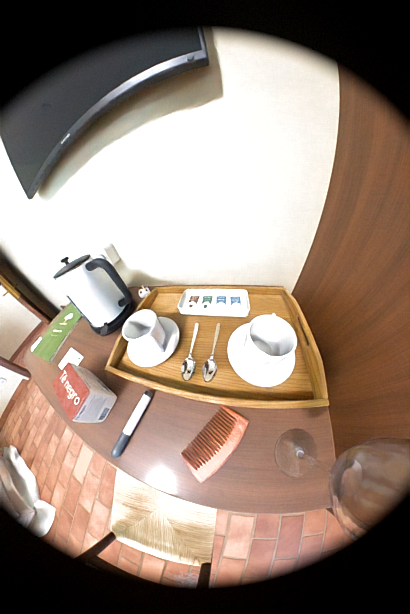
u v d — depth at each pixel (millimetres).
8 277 701
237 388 181
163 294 408
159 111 101
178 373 215
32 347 323
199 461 114
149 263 420
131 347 251
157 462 115
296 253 287
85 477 325
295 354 199
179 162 186
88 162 171
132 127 123
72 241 378
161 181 221
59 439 477
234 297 333
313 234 235
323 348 214
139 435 145
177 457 121
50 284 710
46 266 538
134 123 116
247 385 181
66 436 510
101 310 286
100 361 259
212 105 90
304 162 132
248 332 168
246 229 279
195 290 355
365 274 116
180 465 112
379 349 88
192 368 216
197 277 431
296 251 283
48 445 413
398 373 53
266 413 149
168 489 86
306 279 295
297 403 127
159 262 410
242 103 80
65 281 205
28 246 416
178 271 426
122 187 232
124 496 160
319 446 91
